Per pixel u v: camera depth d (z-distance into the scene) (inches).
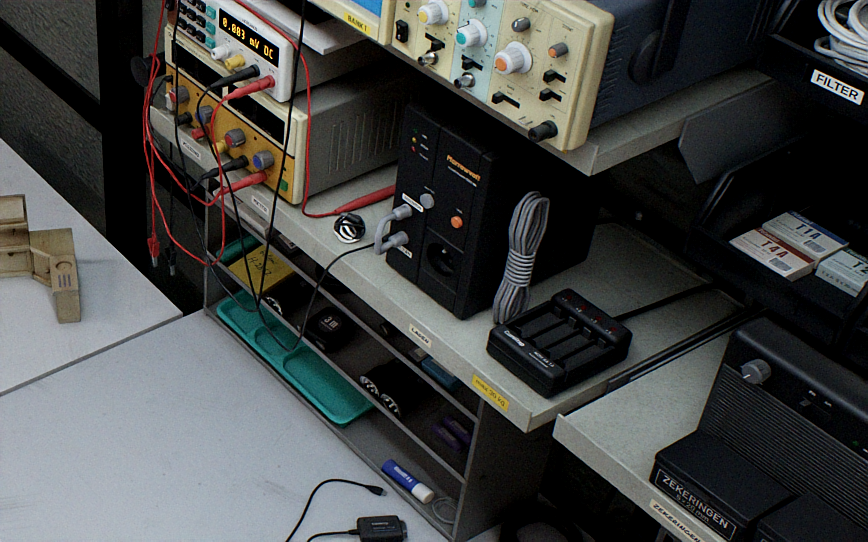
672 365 52.93
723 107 46.05
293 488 76.27
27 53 117.79
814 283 46.92
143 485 77.19
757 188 47.22
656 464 48.00
